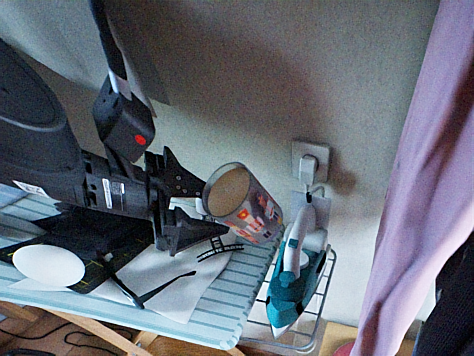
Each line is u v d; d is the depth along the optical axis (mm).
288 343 1383
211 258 723
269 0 525
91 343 1512
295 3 518
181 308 642
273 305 616
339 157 670
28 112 288
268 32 544
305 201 680
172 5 567
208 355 1445
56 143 301
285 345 636
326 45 535
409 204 181
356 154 658
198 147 721
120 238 697
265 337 1384
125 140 324
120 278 670
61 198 354
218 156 729
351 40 525
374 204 743
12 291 631
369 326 296
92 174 349
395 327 257
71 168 328
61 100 739
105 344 1515
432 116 187
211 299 662
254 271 714
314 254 713
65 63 571
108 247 694
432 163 161
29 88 293
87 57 555
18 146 300
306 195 638
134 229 715
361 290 996
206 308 648
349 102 584
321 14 517
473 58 129
